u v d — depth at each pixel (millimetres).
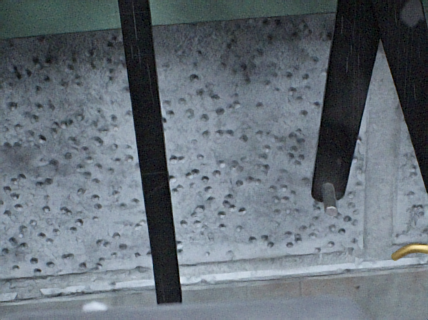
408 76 428
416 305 610
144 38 402
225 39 494
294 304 81
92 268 577
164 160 438
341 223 571
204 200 553
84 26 447
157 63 499
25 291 588
